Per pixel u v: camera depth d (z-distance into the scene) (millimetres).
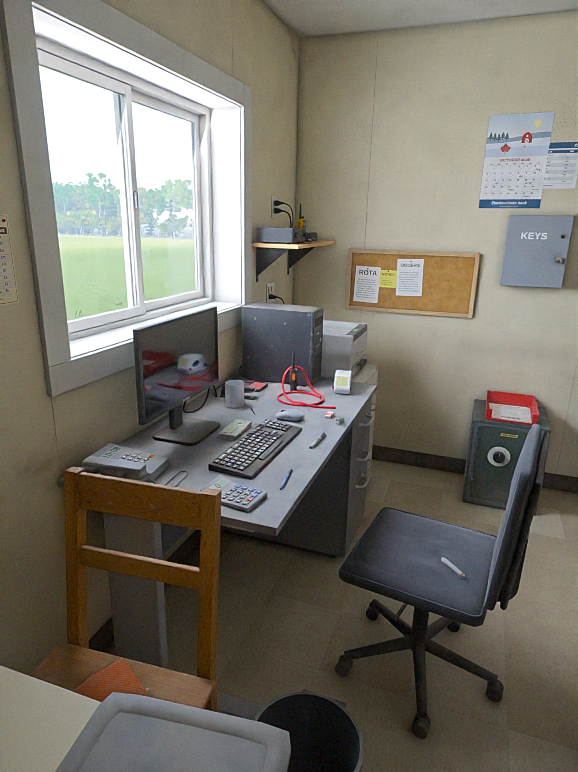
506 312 2984
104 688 1194
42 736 803
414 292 3107
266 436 1883
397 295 3147
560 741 1627
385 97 2898
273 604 2161
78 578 1328
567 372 2963
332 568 2392
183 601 2167
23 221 1364
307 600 2188
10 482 1426
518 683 1823
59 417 1566
